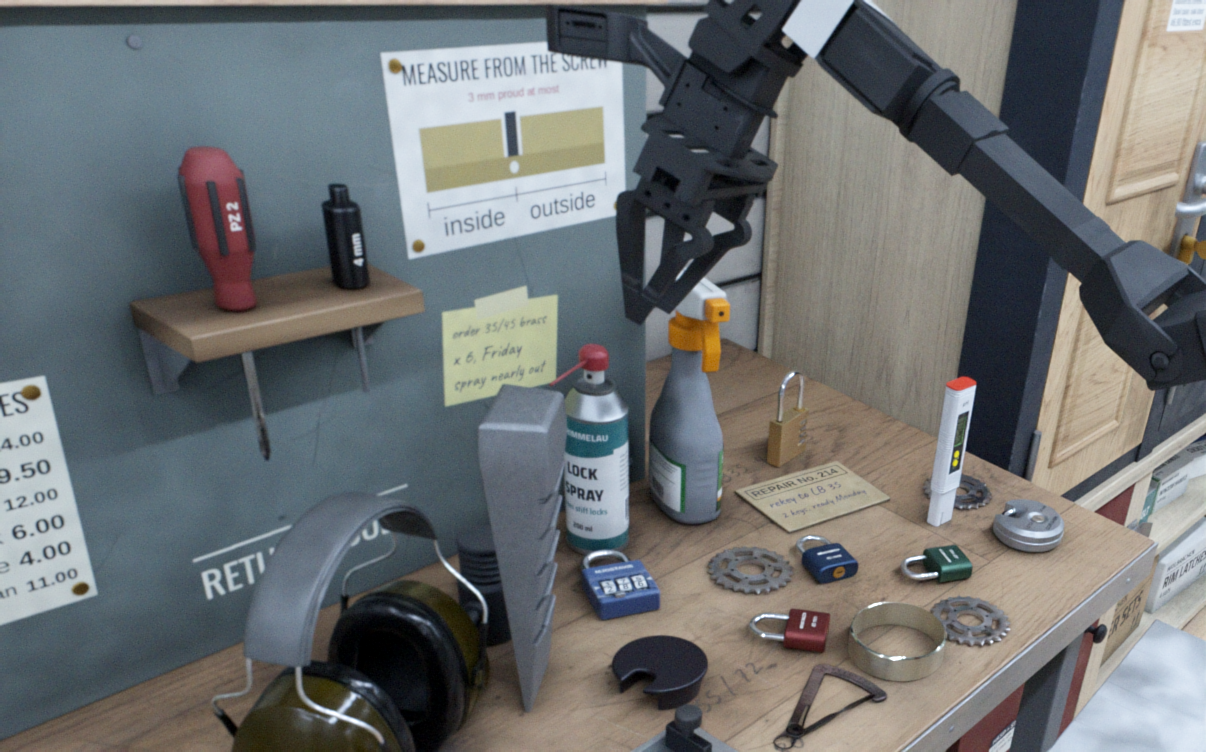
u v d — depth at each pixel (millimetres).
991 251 1246
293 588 623
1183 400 1786
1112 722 935
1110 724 932
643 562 1007
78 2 589
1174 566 2474
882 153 1280
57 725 738
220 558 790
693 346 993
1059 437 1424
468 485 941
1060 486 1508
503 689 846
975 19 1165
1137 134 1254
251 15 667
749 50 657
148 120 646
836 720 894
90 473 698
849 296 1382
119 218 655
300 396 789
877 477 1210
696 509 1056
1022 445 1353
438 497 921
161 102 648
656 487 1066
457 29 773
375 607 727
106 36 614
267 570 624
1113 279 642
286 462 801
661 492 1061
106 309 668
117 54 622
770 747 855
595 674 880
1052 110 1148
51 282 640
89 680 750
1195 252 1562
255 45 676
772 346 1474
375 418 844
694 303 951
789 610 994
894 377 1398
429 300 841
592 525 981
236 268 676
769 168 740
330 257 734
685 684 857
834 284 1386
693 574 1008
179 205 678
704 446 1026
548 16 657
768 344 1468
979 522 1179
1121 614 2262
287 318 699
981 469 1272
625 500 992
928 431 1406
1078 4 1093
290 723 650
